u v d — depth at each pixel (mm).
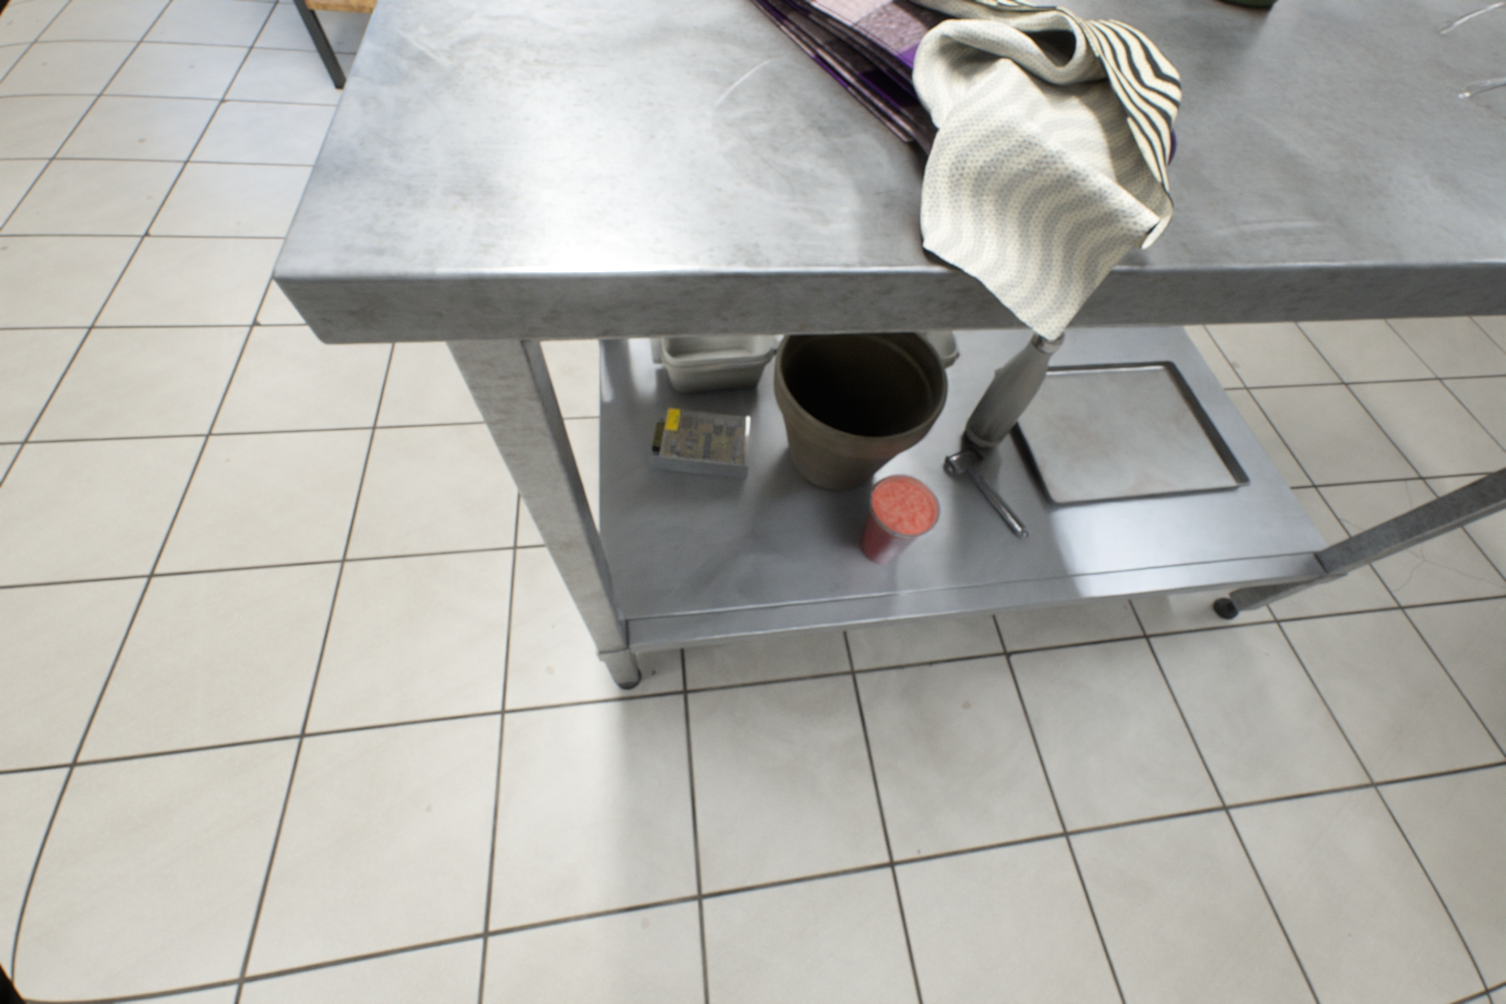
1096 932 917
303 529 1107
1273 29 458
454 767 938
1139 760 1055
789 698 1047
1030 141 252
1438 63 457
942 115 280
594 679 1028
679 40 357
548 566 1122
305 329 1343
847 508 974
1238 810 1030
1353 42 460
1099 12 443
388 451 1209
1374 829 1039
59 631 979
